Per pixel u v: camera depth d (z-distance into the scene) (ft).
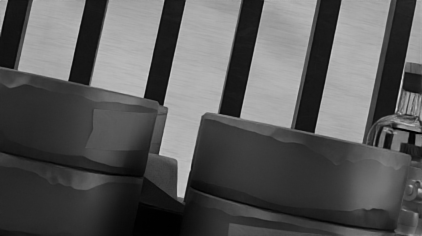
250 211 1.961
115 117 2.004
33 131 1.946
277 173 1.951
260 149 1.968
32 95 1.946
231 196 1.990
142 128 2.076
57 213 1.960
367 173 1.971
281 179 1.948
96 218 2.009
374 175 1.981
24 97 1.948
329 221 1.948
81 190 1.979
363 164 1.964
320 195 1.942
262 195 1.957
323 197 1.943
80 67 4.661
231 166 2.001
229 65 4.698
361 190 1.967
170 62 4.683
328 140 1.943
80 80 4.660
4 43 4.642
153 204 2.434
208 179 2.046
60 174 1.958
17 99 1.949
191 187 2.137
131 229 2.146
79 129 1.966
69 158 1.961
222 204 2.000
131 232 2.152
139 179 2.123
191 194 2.105
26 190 1.944
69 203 1.969
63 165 1.962
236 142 2.002
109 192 2.024
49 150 1.949
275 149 1.956
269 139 1.963
